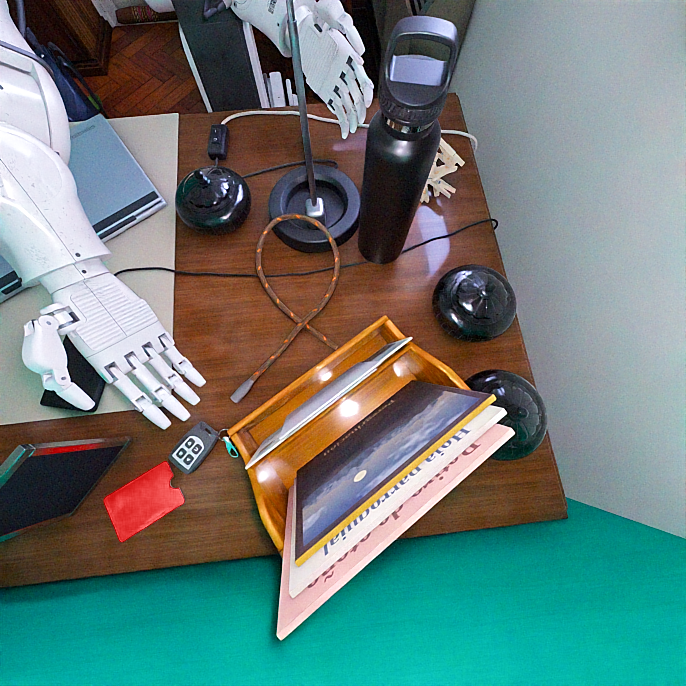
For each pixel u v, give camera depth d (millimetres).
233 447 395
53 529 375
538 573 312
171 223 481
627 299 387
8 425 406
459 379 308
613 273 402
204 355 430
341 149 521
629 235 376
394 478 224
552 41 462
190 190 435
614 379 417
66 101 1093
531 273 564
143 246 471
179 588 363
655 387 364
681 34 304
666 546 336
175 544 371
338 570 190
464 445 217
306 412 310
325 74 447
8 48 244
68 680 238
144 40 1605
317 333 430
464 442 217
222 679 222
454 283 411
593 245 428
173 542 372
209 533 374
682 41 304
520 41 530
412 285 458
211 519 378
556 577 302
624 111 367
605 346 426
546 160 499
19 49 249
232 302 451
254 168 511
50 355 251
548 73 476
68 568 365
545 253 523
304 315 446
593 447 464
